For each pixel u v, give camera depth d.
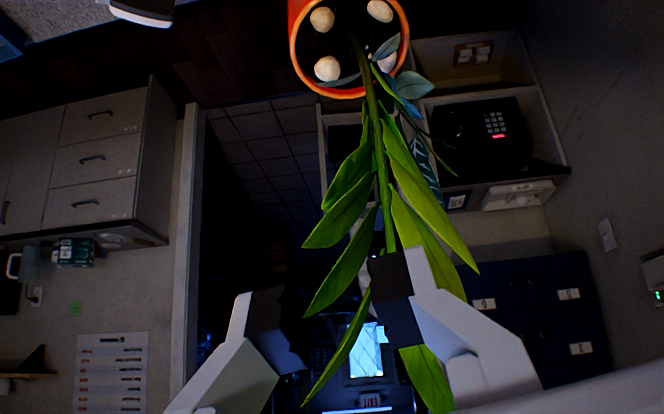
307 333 0.106
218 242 2.790
